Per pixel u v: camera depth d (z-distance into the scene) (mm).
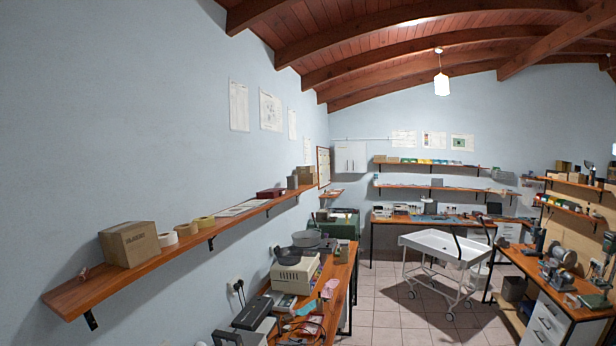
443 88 2010
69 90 336
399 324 2434
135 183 660
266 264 1774
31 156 279
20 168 254
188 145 905
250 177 1482
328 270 1938
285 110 1956
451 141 3510
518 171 3394
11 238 247
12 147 217
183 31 690
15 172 241
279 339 1169
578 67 2326
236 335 852
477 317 2384
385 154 3807
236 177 1321
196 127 935
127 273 477
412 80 3220
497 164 3453
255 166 1535
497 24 1567
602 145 2693
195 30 754
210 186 1094
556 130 2946
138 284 689
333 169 4050
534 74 2714
